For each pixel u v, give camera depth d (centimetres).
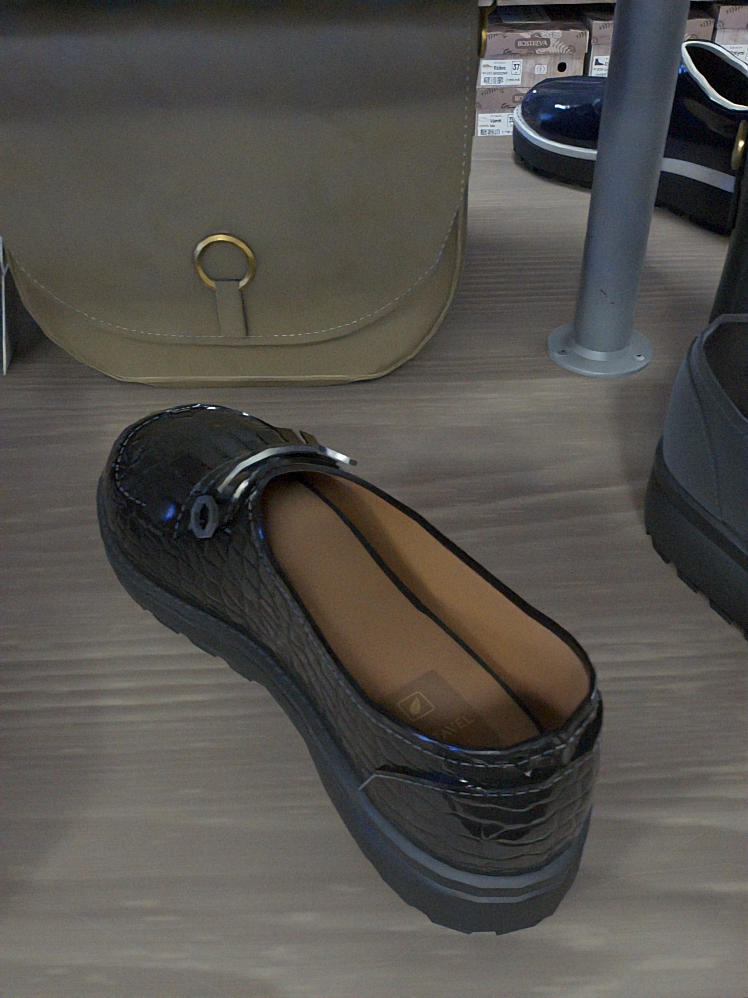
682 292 56.7
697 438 34.4
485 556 39.2
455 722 28.5
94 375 51.1
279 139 39.0
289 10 36.2
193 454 34.7
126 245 42.2
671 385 48.9
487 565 38.8
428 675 30.0
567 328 53.1
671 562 38.7
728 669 34.3
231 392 49.4
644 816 29.8
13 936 27.2
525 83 198.5
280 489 40.0
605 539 39.9
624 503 41.7
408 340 46.7
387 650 31.4
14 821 30.2
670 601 37.0
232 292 43.1
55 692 34.2
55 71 37.4
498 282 58.3
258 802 30.5
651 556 39.0
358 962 26.5
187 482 34.0
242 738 32.5
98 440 46.4
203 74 37.4
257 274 42.9
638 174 43.7
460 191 40.7
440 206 41.1
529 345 52.4
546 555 39.2
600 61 195.7
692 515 35.7
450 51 36.7
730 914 27.2
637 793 30.4
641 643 35.3
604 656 34.9
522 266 59.9
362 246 42.3
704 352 36.5
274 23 36.2
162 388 49.9
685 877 28.1
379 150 39.4
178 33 36.5
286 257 42.4
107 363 47.9
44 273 43.4
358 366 47.8
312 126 38.7
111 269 43.0
